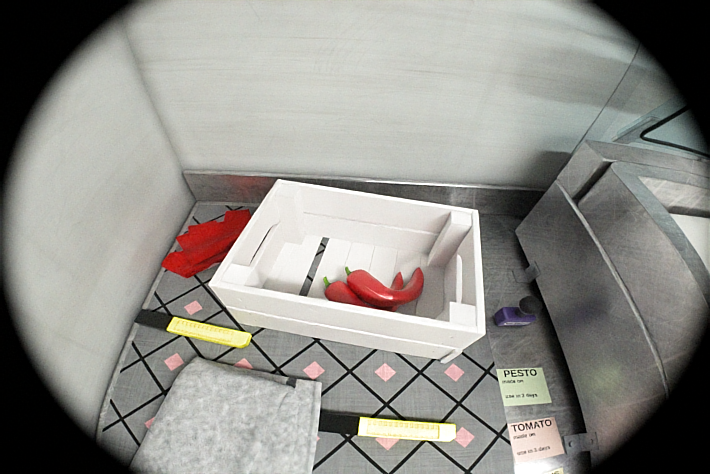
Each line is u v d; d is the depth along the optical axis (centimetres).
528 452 35.9
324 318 37.4
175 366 41.0
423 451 35.9
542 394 41.5
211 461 30.9
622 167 38.0
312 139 53.0
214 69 42.0
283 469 31.5
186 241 55.4
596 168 40.6
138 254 46.6
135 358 41.1
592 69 40.4
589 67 40.1
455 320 34.3
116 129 38.9
